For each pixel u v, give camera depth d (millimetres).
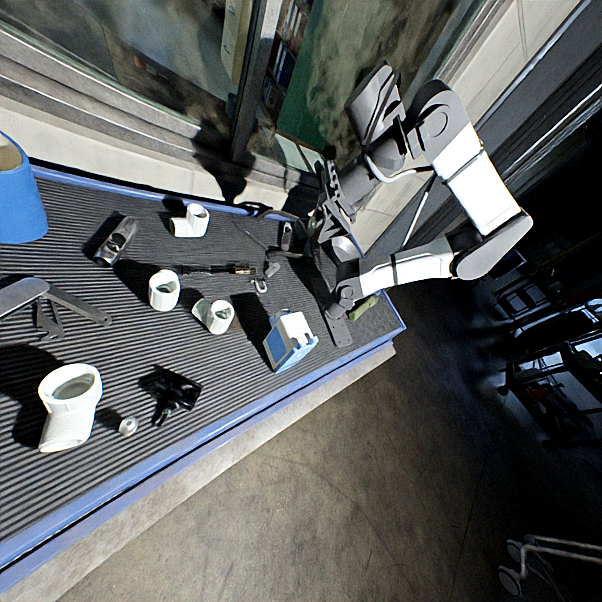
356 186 416
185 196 657
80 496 283
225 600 1028
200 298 468
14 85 442
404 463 1904
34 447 284
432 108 339
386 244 2373
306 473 1426
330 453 1575
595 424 5255
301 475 1404
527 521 2445
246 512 1180
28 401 297
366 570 1381
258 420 475
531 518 2504
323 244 836
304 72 2676
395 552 1526
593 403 6046
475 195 413
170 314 421
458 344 3649
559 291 11148
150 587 944
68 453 292
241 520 1157
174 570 987
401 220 2233
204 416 376
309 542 1277
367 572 1380
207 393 394
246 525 1159
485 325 4832
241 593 1060
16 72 448
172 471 371
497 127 1715
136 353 367
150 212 498
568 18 948
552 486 3050
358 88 364
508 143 1724
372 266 547
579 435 4450
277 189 817
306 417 1598
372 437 1842
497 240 439
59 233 393
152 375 365
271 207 842
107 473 299
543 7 854
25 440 284
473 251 458
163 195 528
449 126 343
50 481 279
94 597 885
